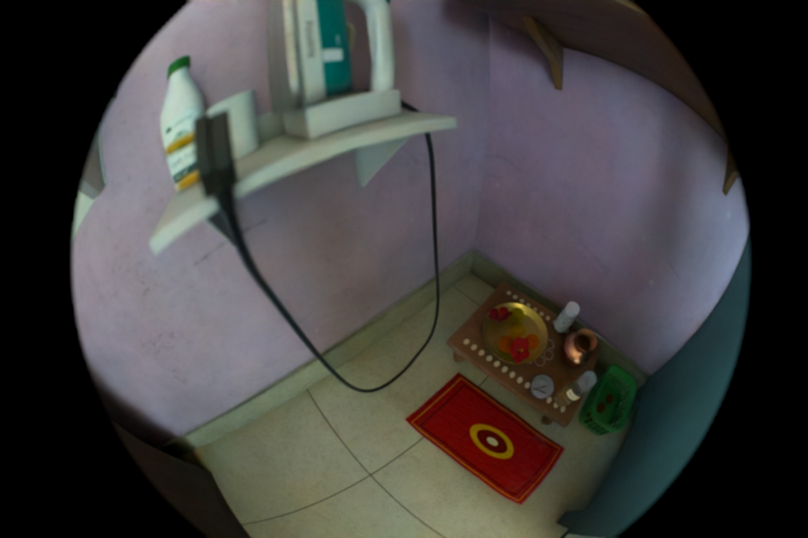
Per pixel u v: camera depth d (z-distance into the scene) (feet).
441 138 1.554
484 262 2.674
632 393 1.210
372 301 1.965
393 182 1.490
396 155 1.389
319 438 1.521
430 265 2.298
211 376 1.088
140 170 0.376
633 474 0.411
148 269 0.576
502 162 1.913
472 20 1.024
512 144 1.736
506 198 2.080
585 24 0.351
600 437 1.201
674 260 0.880
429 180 1.702
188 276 0.798
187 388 0.925
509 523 0.811
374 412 1.748
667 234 0.894
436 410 1.738
